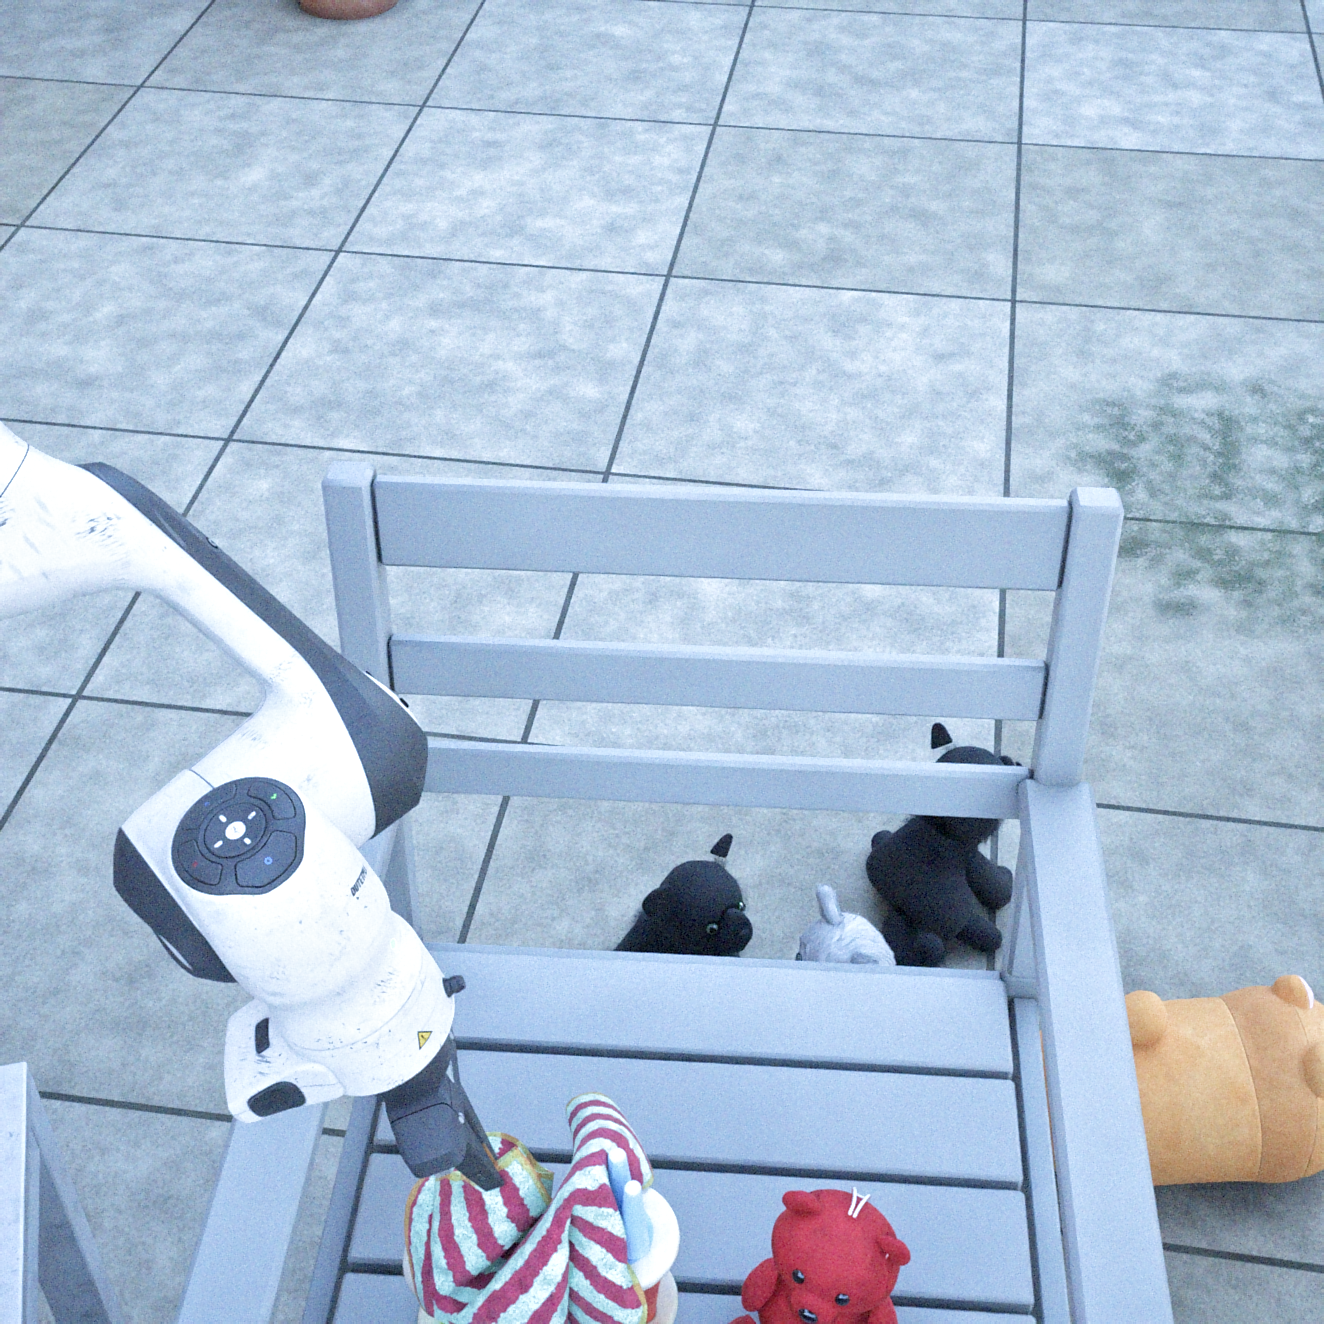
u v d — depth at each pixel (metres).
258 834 0.904
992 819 2.024
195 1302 1.089
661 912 1.900
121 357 3.060
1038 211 3.411
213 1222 1.128
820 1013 1.490
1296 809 2.265
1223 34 3.988
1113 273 3.239
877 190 3.479
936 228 3.367
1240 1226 1.839
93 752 2.358
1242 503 2.734
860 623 2.536
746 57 3.930
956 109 3.733
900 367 3.020
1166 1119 1.773
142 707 2.420
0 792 2.306
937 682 1.366
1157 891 2.167
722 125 3.690
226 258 3.305
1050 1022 1.237
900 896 2.079
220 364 3.043
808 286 3.217
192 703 2.425
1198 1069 1.783
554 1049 1.475
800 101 3.769
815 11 4.108
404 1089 1.022
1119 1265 1.102
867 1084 1.439
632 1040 1.472
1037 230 3.358
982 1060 1.455
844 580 1.322
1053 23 4.044
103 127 3.699
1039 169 3.535
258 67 3.908
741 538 1.308
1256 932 2.120
